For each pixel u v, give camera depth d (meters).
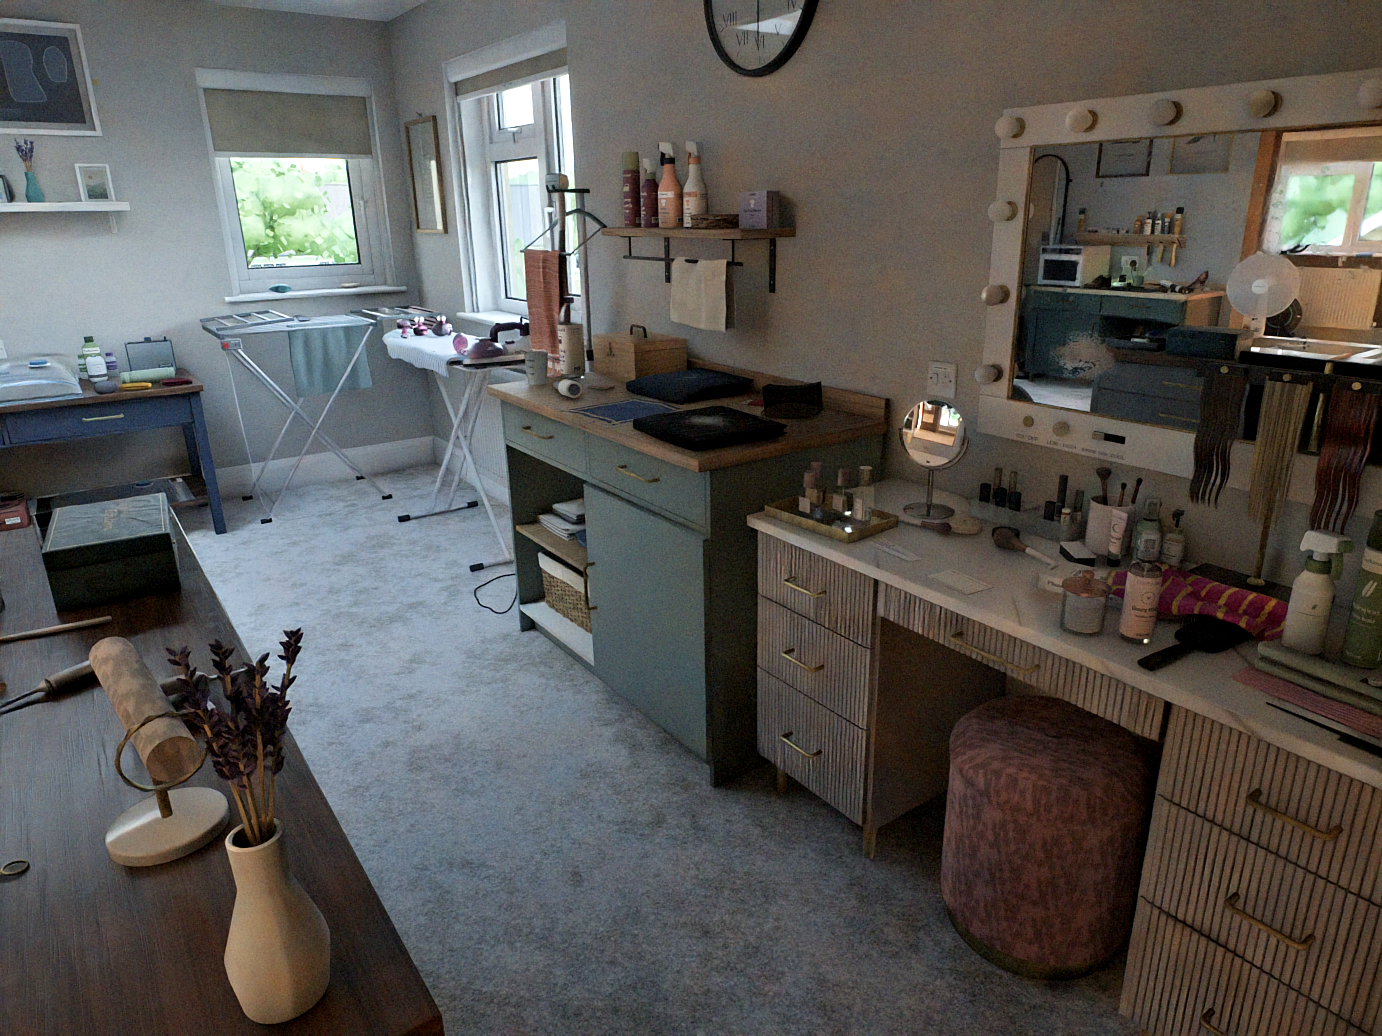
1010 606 1.604
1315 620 1.396
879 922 1.910
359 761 2.502
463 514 4.540
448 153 4.436
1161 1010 1.467
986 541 1.916
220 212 4.544
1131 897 1.751
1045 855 1.653
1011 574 1.743
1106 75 1.765
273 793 0.611
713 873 2.059
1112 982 1.754
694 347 3.071
